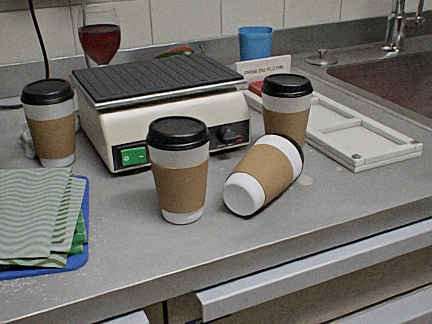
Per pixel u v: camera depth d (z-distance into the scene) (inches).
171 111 26.84
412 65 46.21
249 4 43.35
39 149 26.84
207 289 20.79
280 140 23.99
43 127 25.99
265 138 24.33
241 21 43.64
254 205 21.97
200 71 29.05
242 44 37.57
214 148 27.93
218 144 27.94
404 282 27.24
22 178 24.35
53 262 19.62
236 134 27.25
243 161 23.11
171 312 21.33
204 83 27.38
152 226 22.35
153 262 20.10
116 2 38.81
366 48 47.68
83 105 29.06
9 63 37.35
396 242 23.51
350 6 47.59
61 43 38.31
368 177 25.84
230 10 42.85
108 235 21.82
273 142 23.87
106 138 25.43
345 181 25.53
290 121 26.19
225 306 20.58
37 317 17.83
